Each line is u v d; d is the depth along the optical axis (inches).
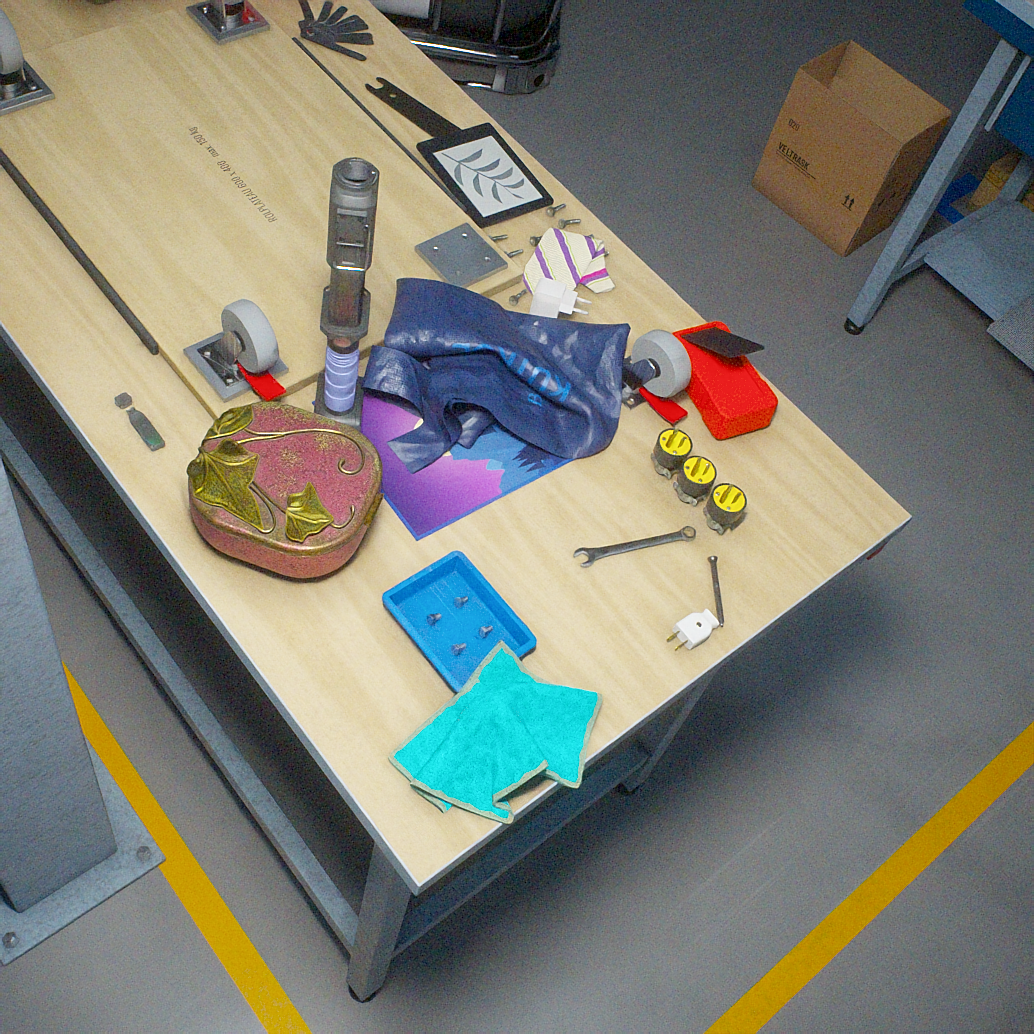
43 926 70.27
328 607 47.35
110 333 53.02
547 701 45.16
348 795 43.61
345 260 42.80
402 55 66.92
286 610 46.99
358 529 45.95
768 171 115.66
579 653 48.04
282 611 46.93
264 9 67.18
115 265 54.27
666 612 49.75
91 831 68.44
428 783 42.96
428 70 66.57
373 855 52.71
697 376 55.05
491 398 51.10
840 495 54.68
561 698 45.28
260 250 56.20
